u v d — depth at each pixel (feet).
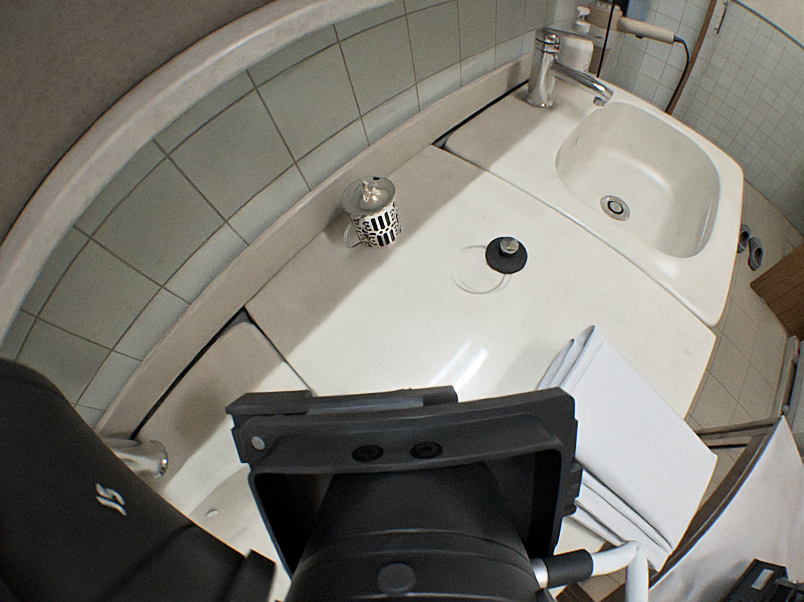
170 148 0.648
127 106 0.352
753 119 2.876
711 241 0.980
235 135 0.776
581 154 1.676
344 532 0.167
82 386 0.779
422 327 1.046
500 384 0.931
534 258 1.081
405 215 1.244
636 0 1.292
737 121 3.256
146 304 0.876
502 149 1.331
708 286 0.908
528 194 1.216
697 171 1.315
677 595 0.576
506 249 1.015
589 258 1.046
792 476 0.572
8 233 0.344
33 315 0.523
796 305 2.338
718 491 0.802
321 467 0.223
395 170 1.354
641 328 0.911
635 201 1.629
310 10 0.378
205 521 1.017
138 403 0.992
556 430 0.274
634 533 0.579
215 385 1.078
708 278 0.920
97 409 0.879
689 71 1.992
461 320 1.034
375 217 1.018
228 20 0.476
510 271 1.051
